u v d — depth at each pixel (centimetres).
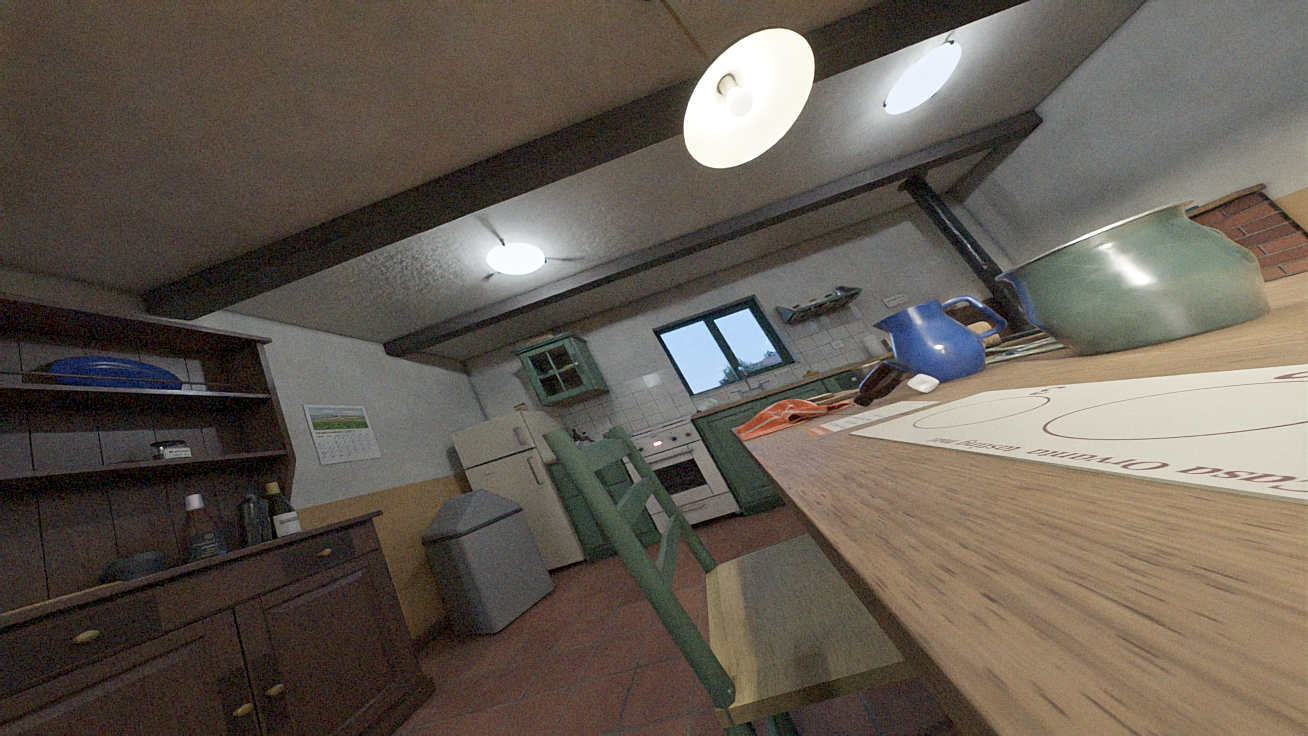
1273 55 133.2
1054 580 8.0
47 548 92.2
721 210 207.8
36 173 92.1
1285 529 7.4
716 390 278.1
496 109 112.2
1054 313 35.3
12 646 63.3
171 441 114.5
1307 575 6.3
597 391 273.6
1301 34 126.5
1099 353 34.9
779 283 286.5
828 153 186.6
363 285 174.4
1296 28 126.8
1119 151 183.5
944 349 52.3
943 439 22.0
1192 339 28.7
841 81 143.5
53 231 106.9
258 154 103.8
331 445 173.1
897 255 277.8
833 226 278.7
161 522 111.4
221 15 75.7
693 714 77.7
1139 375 23.0
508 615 157.9
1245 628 5.7
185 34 76.7
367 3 80.6
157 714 72.5
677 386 282.6
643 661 101.6
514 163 125.6
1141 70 163.2
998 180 244.2
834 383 208.5
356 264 159.1
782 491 24.0
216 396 127.3
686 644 38.0
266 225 126.7
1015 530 10.4
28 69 74.7
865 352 268.1
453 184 127.5
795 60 75.2
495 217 157.4
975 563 9.4
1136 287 30.0
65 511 97.3
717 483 208.2
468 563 157.4
